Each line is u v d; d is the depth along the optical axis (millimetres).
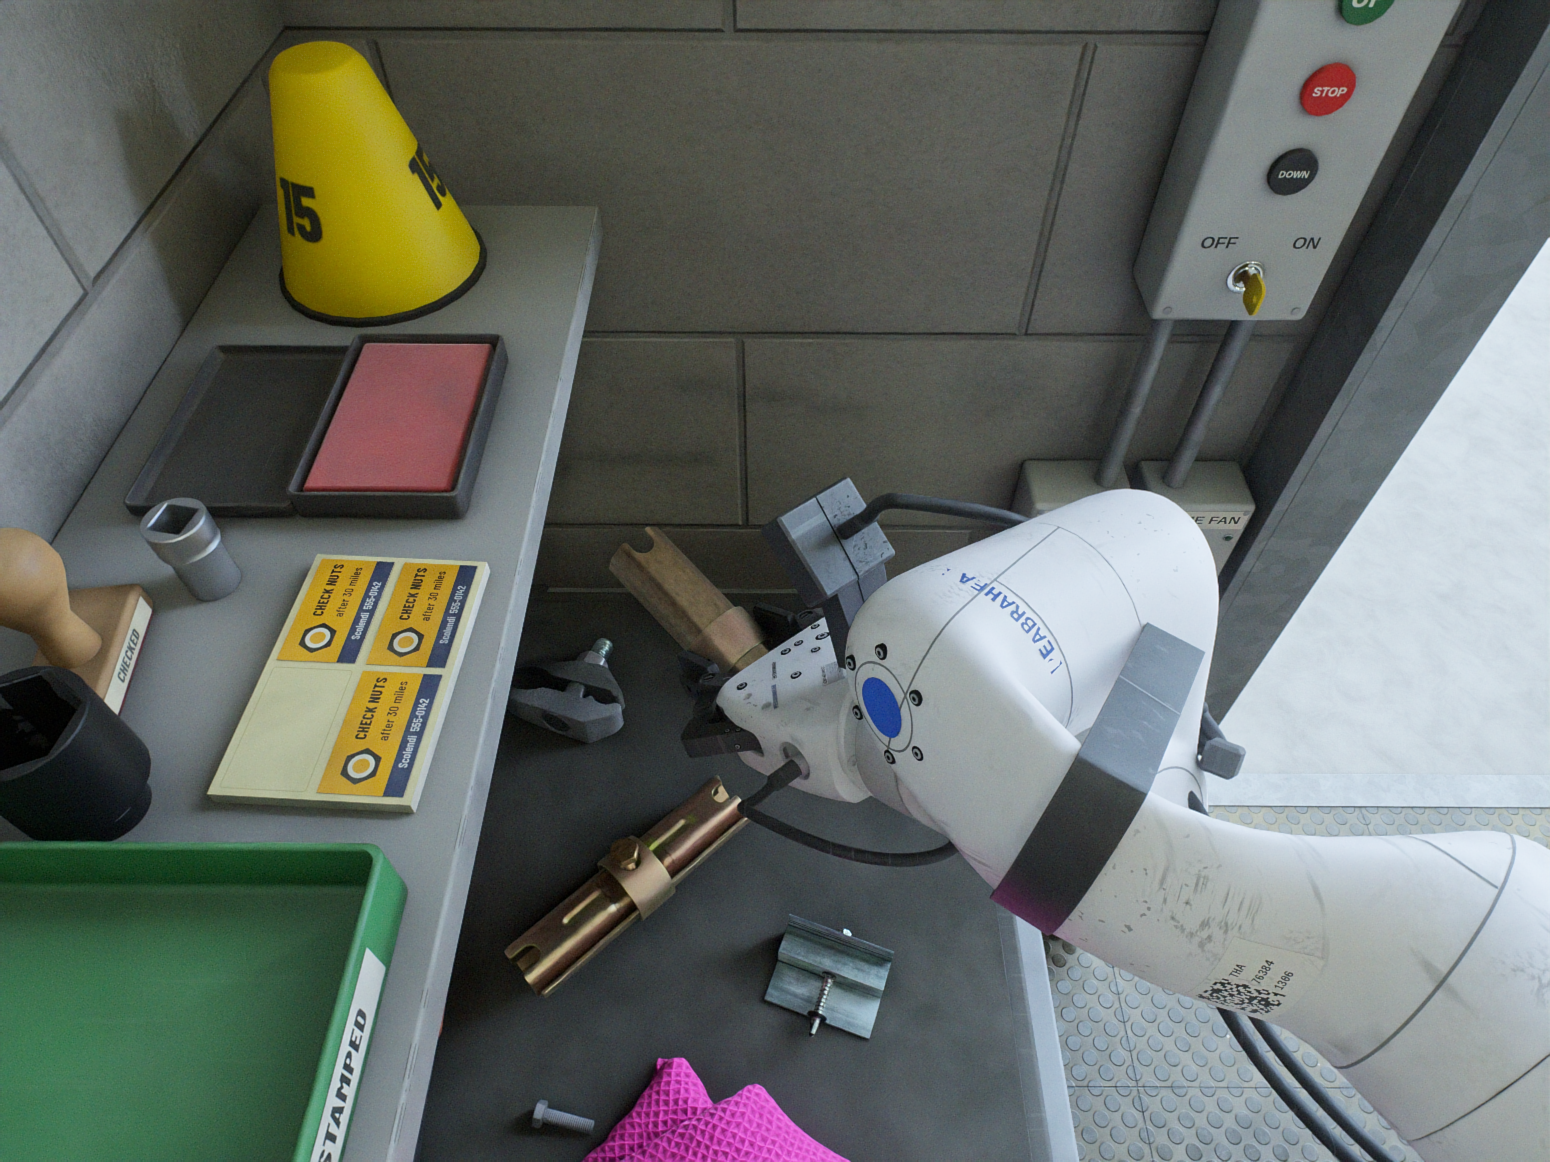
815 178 686
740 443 878
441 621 382
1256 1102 1461
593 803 723
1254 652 1012
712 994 639
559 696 746
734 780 735
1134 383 780
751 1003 635
